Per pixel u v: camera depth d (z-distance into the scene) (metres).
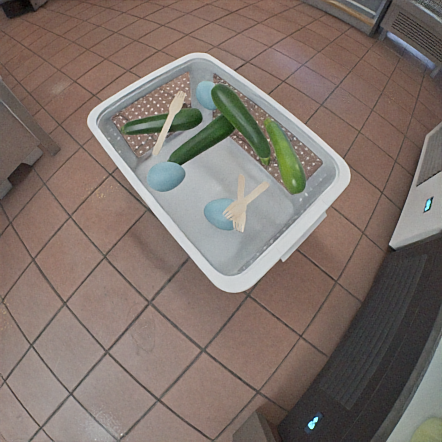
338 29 1.144
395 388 0.279
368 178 0.777
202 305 0.624
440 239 0.423
